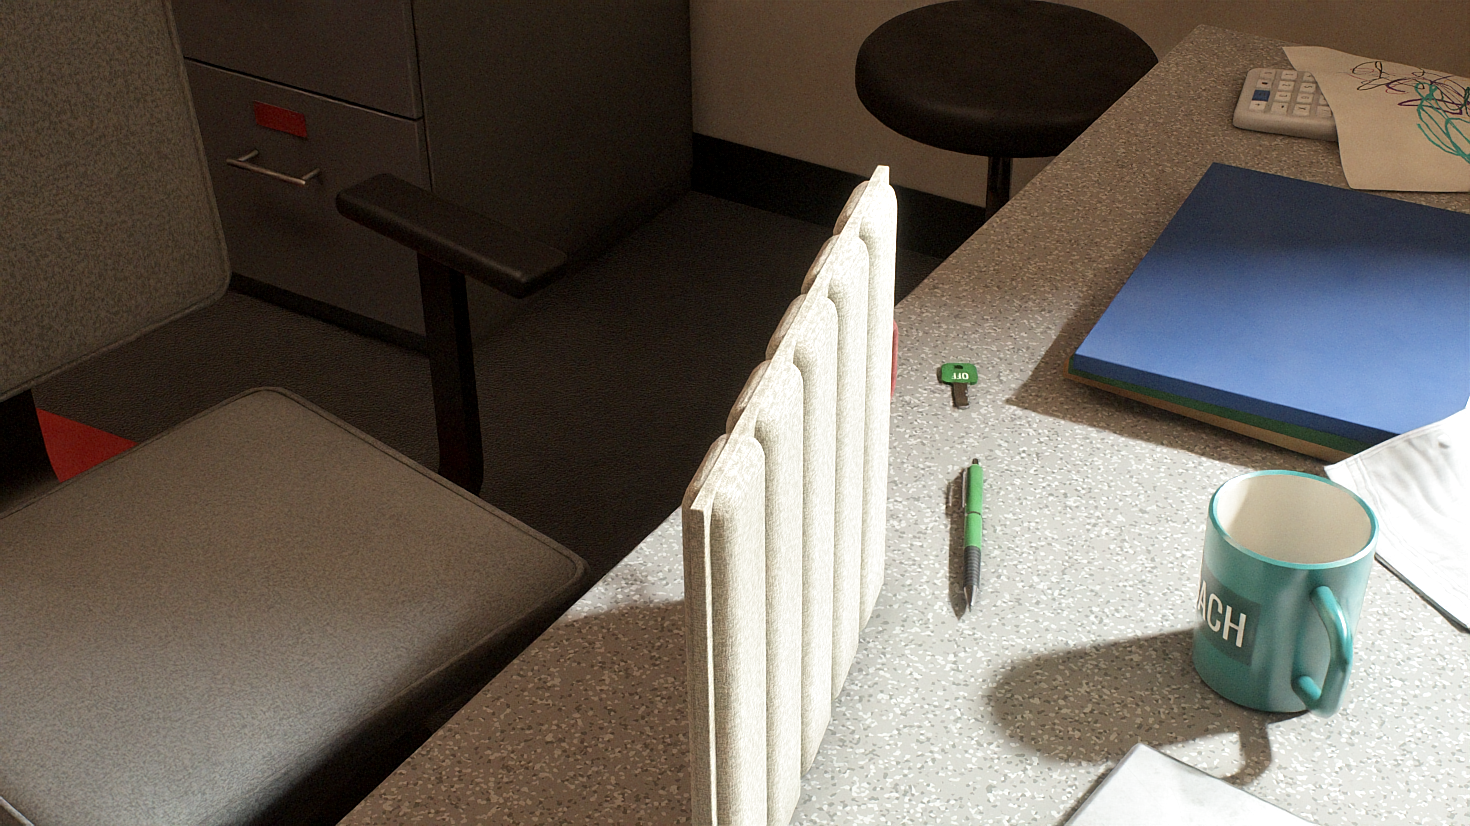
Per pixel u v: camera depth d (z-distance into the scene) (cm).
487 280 154.2
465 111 253.3
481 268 154.3
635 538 234.7
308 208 264.5
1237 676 98.8
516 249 155.3
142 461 168.5
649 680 102.2
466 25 248.3
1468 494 113.8
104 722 140.4
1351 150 150.8
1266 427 118.3
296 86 254.1
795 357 82.1
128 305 165.0
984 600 107.3
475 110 255.0
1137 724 99.0
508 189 266.4
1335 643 92.4
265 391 178.4
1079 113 202.3
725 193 306.0
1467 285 127.8
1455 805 94.0
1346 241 132.9
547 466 247.3
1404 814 93.6
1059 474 117.0
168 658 145.9
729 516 73.4
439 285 163.1
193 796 135.3
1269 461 117.8
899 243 292.7
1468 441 114.2
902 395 124.3
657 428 254.1
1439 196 145.8
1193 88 162.2
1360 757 96.8
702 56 295.9
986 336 130.1
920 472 117.4
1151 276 129.2
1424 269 129.6
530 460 248.5
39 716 141.3
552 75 267.5
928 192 285.9
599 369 266.1
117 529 159.7
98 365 268.7
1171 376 119.1
